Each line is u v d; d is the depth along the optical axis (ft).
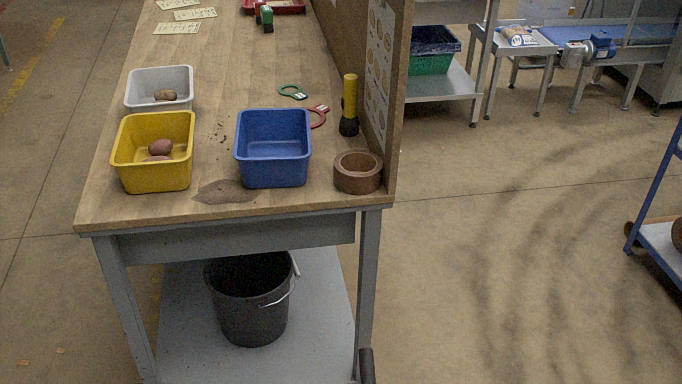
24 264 7.287
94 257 7.428
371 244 4.122
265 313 5.127
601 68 11.716
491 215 8.307
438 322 6.668
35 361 6.084
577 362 6.226
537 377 6.064
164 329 5.607
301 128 4.235
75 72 11.968
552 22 10.845
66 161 9.233
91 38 13.512
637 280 7.269
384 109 3.646
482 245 7.774
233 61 5.486
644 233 7.333
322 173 3.986
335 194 3.792
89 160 9.268
